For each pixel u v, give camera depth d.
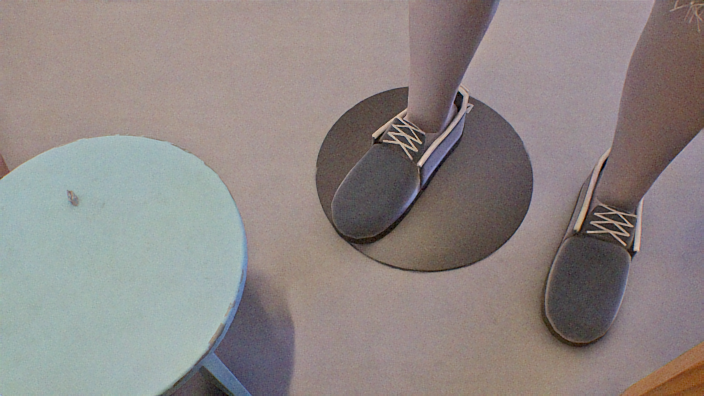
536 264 0.982
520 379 0.894
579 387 0.885
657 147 0.754
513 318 0.940
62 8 1.308
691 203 1.027
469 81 1.170
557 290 0.902
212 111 1.154
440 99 0.909
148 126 1.142
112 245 0.655
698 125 0.705
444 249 0.994
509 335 0.927
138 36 1.257
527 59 1.193
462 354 0.915
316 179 1.067
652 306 0.941
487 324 0.936
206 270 0.637
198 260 0.643
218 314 0.613
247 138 1.121
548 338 0.922
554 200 1.038
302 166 1.088
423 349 0.921
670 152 0.761
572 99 1.142
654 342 0.913
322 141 1.112
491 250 0.990
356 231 0.966
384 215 0.967
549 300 0.907
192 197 0.681
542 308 0.933
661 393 0.636
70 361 0.594
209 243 0.652
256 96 1.168
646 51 0.653
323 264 0.994
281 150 1.106
